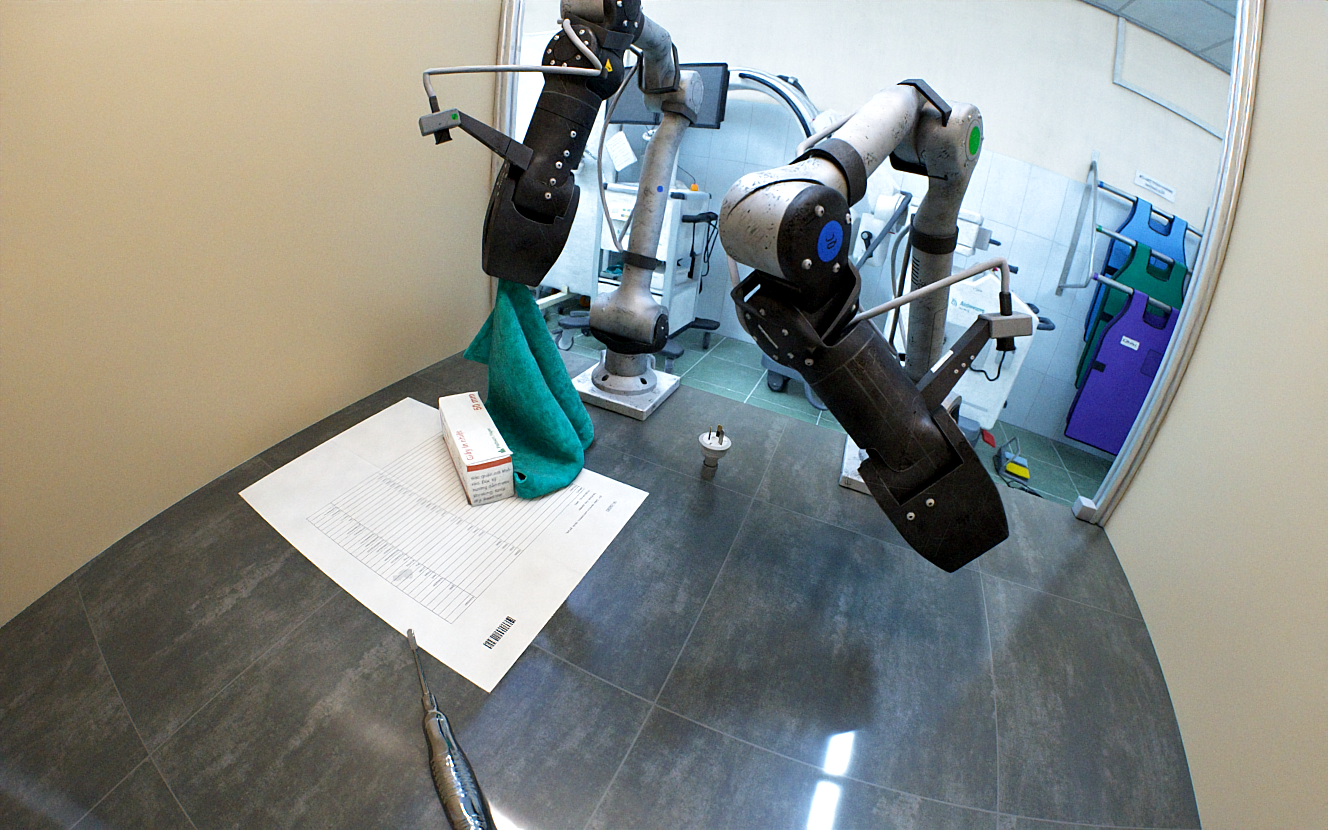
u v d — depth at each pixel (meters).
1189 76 1.305
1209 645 0.277
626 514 0.534
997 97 2.025
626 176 3.226
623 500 0.555
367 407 0.661
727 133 2.814
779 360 0.361
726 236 0.308
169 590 0.322
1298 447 0.213
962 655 0.391
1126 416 2.042
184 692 0.248
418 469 0.554
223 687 0.268
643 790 0.280
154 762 0.188
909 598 0.456
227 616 0.324
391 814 0.233
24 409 0.218
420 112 0.595
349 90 0.477
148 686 0.236
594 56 0.391
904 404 0.322
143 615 0.287
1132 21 1.352
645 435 0.683
